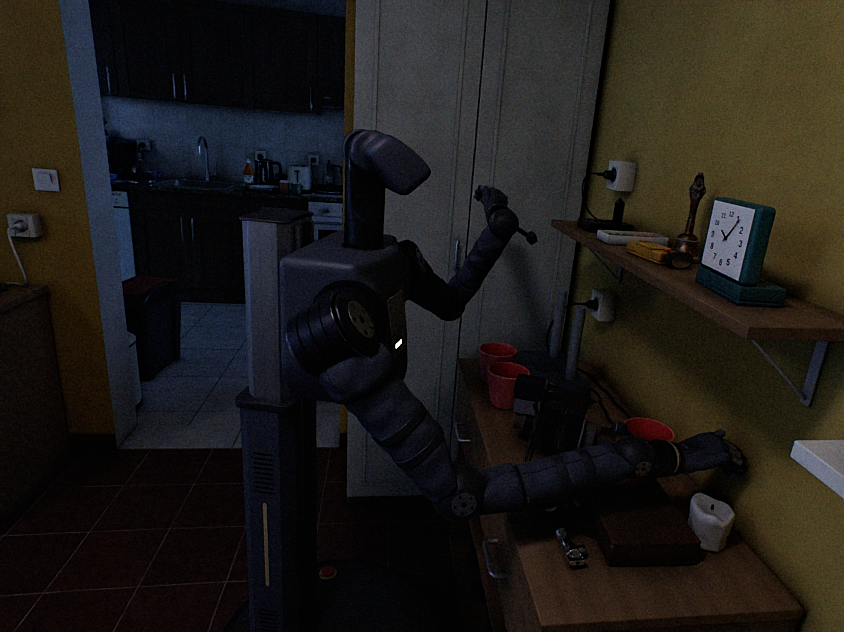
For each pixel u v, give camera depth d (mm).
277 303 960
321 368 760
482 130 1701
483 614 1583
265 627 1163
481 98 1672
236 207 3981
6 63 1865
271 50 3929
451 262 1815
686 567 904
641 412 1404
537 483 871
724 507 957
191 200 3922
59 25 1853
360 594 1395
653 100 1401
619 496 996
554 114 1718
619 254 1126
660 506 977
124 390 2383
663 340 1310
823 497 828
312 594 1264
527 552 908
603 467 891
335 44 3978
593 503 972
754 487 977
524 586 885
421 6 1571
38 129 1935
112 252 2235
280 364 995
